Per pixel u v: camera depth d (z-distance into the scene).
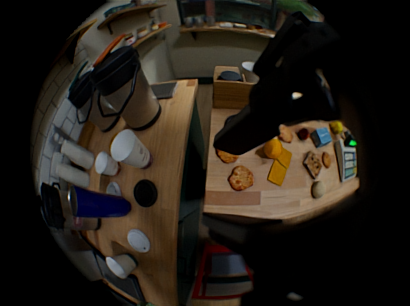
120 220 0.294
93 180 0.355
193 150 0.662
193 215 0.692
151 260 0.237
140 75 0.270
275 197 0.306
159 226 0.293
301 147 0.360
